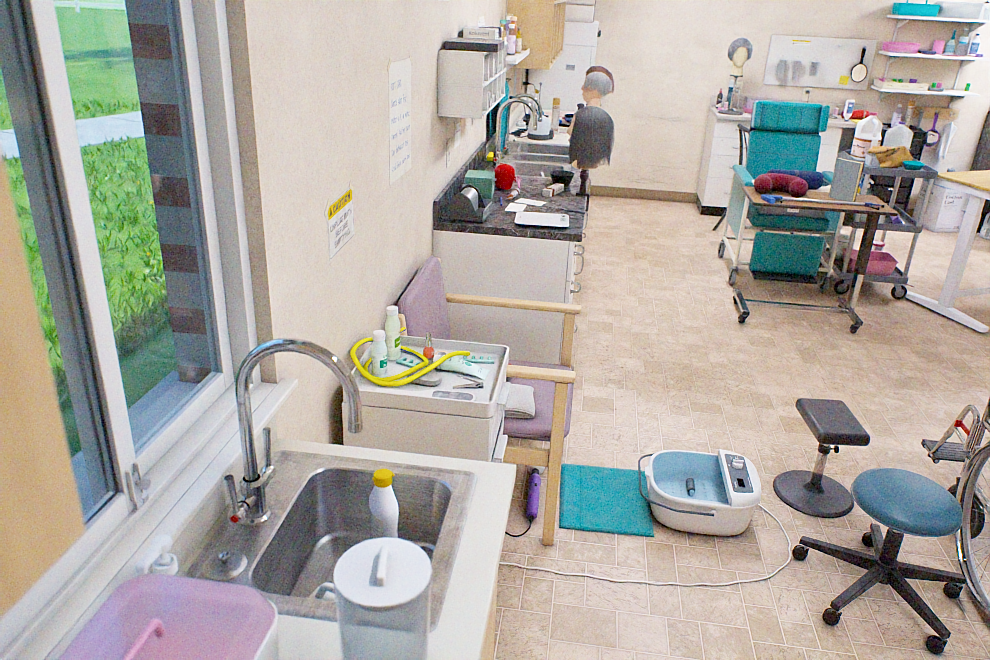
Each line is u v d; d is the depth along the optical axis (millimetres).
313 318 1787
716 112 6430
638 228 6272
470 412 1891
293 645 1097
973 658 2281
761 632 2338
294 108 1559
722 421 3487
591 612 2383
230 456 1354
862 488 2367
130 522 1167
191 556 1255
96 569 1086
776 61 6519
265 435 1362
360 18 1924
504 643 2256
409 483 1488
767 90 6635
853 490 2393
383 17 2121
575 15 6045
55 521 497
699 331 4407
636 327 4421
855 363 4107
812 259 4920
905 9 6042
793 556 2650
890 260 5064
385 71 2190
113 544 1128
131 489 1165
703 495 2895
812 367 4040
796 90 6604
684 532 2756
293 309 1657
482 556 1285
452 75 2884
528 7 4639
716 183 6545
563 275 3076
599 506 2858
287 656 1079
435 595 1195
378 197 2240
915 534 2229
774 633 2337
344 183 1920
